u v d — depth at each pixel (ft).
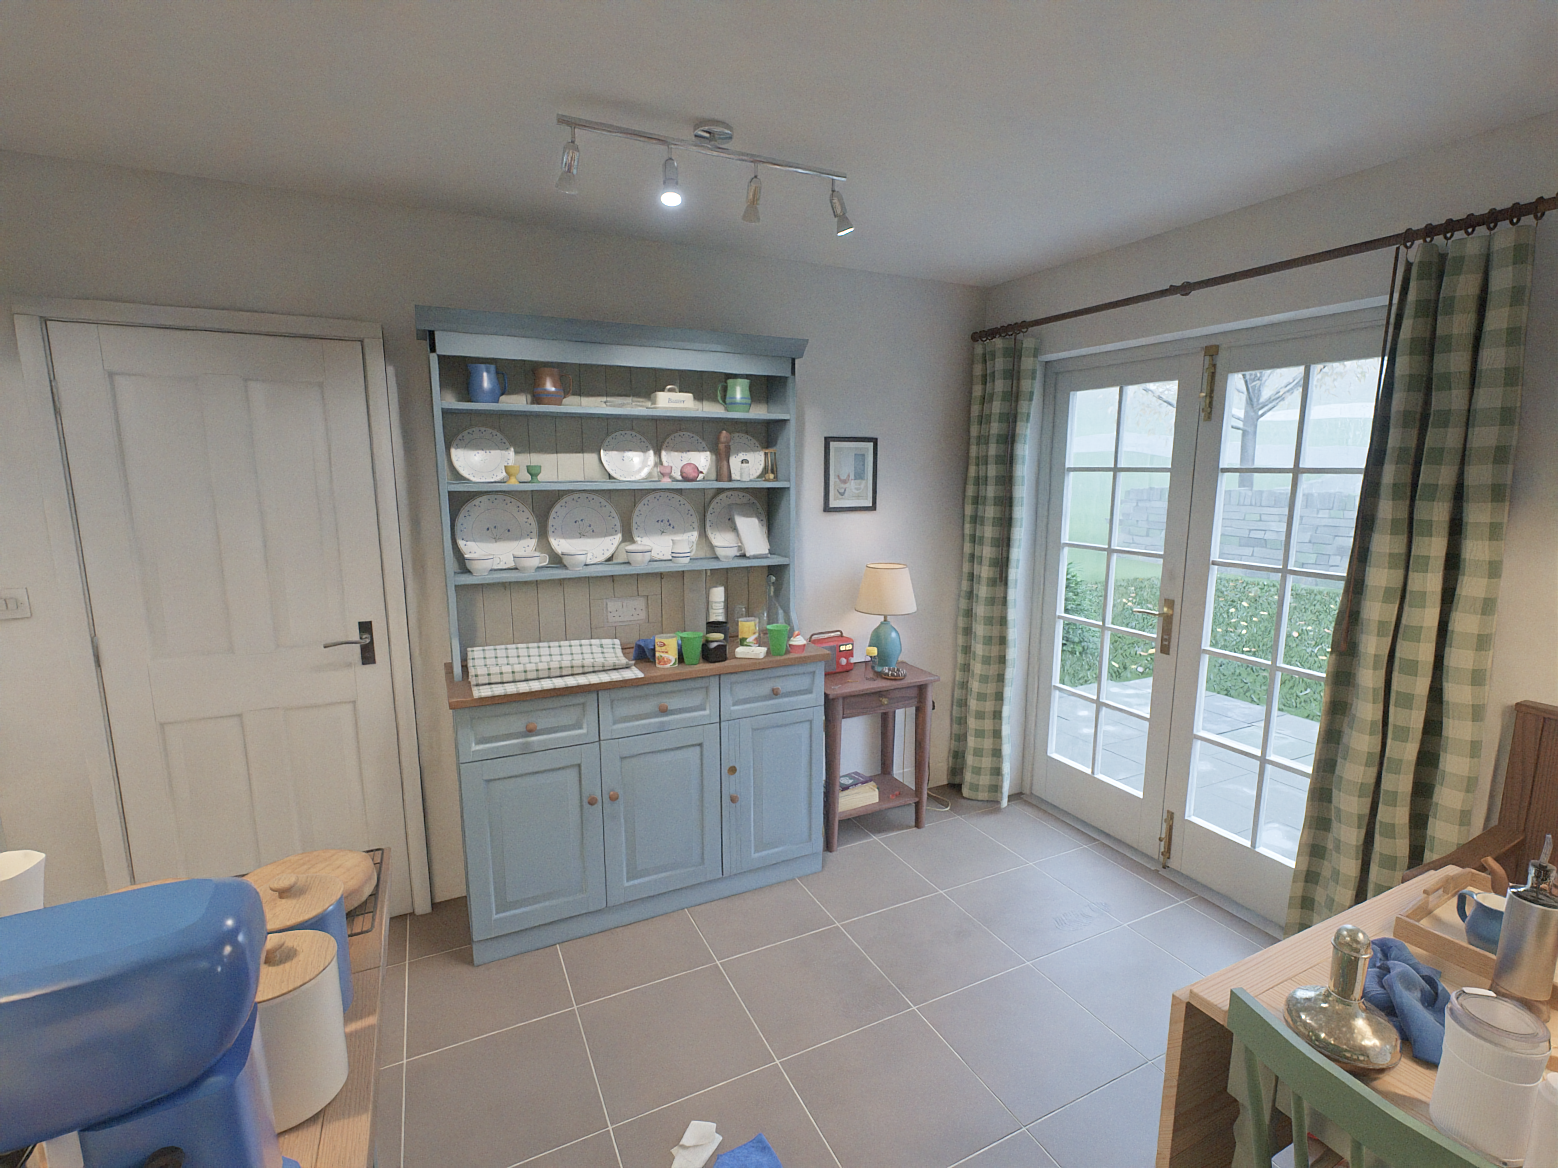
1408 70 5.022
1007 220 8.097
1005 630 10.989
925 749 10.466
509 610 8.682
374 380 7.621
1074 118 5.723
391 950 7.982
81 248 6.631
